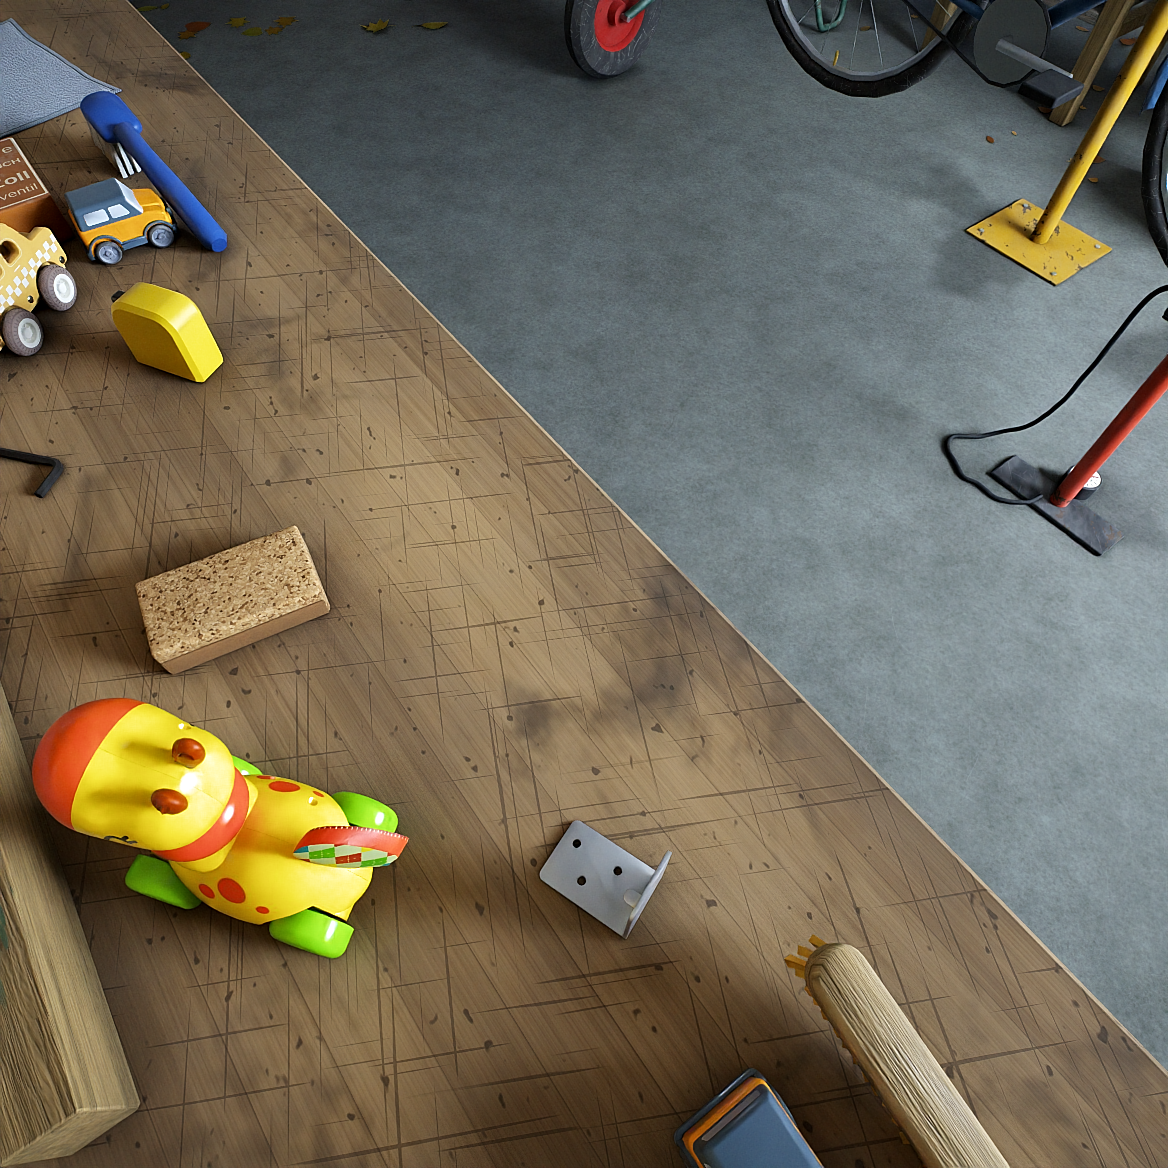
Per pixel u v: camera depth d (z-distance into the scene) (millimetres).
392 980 420
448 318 2019
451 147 2443
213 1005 413
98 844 457
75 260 743
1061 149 2453
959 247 2187
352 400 647
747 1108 349
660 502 1704
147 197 736
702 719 500
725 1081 396
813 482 1736
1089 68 2379
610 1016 411
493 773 480
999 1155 349
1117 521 1683
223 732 493
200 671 516
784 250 2176
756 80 2672
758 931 433
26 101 891
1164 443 1802
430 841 458
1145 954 1232
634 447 1788
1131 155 2437
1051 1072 399
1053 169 2394
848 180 2358
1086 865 1303
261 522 581
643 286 2091
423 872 449
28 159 832
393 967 423
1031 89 1478
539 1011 412
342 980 419
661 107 2575
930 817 1344
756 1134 342
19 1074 347
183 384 656
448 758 485
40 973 370
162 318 603
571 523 581
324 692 508
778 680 514
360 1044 404
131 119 783
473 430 630
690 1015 412
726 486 1729
